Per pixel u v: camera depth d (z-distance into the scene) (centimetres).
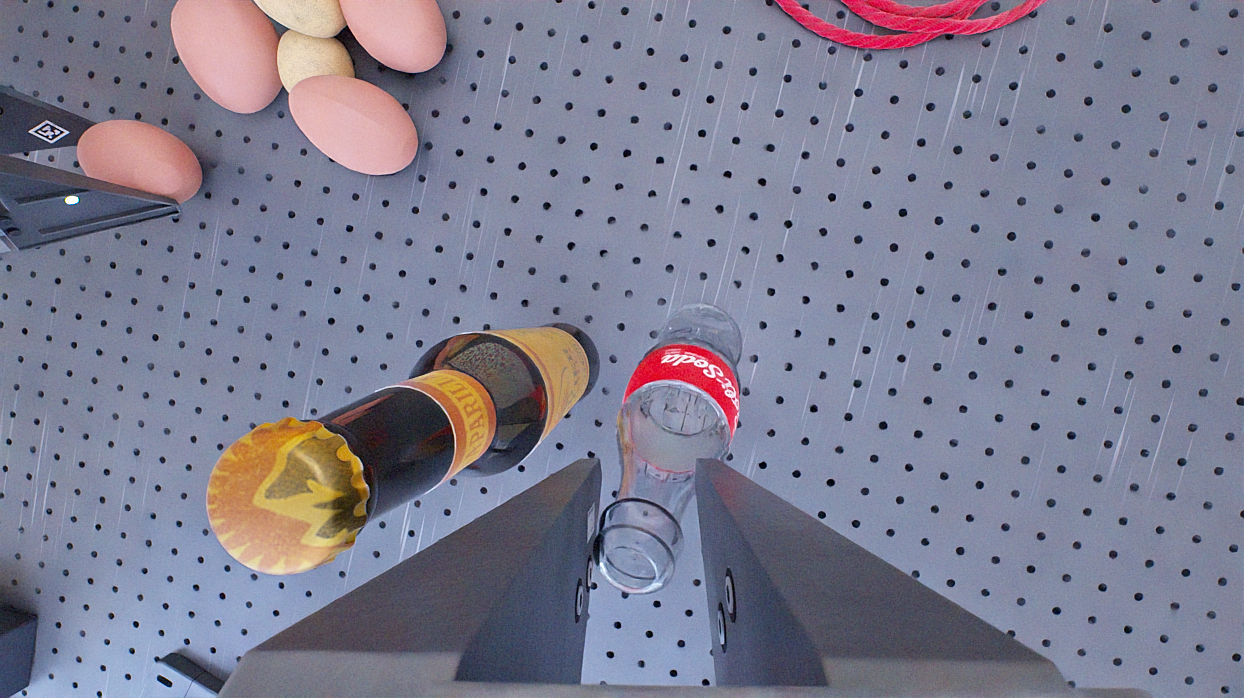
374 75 31.4
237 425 33.4
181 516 34.1
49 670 35.7
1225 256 27.3
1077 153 27.8
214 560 34.0
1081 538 28.7
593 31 30.0
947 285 28.8
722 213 29.8
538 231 30.9
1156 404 28.0
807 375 29.7
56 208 24.8
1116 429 28.2
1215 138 27.1
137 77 33.0
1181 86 27.1
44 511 35.2
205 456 33.7
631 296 31.7
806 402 29.8
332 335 32.5
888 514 29.6
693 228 30.0
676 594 31.1
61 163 33.8
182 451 33.9
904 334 29.1
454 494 32.1
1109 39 27.4
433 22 27.2
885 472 29.6
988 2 27.9
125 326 33.9
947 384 29.0
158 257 33.4
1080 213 27.9
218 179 32.7
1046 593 29.0
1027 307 28.4
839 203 29.1
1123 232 27.7
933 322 28.9
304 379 32.8
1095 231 27.9
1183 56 27.1
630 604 31.4
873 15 27.7
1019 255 28.3
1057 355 28.5
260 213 32.5
